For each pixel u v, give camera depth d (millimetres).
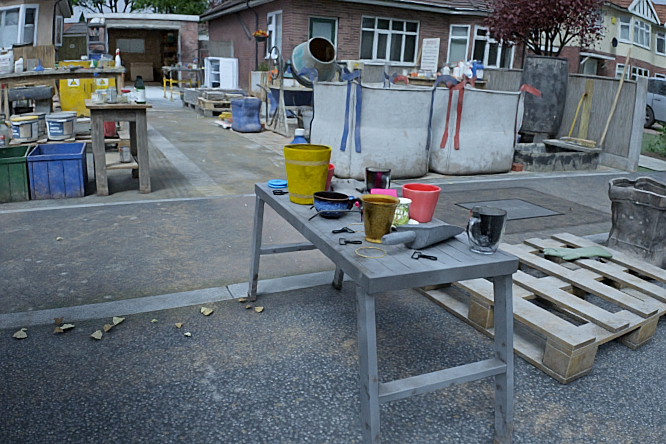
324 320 1876
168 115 8738
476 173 4731
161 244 2572
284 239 2739
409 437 1294
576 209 3708
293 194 1538
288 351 1661
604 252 2255
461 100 4415
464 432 1319
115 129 5170
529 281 1962
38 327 1706
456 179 4553
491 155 4709
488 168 4742
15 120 4560
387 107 4121
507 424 1228
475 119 4578
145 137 3428
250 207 3324
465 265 1119
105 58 7372
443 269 1095
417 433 1310
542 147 5822
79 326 1741
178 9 26118
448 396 1469
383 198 1263
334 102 4246
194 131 6854
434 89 4284
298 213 1446
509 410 1228
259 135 6760
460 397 1467
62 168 3256
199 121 8056
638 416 1354
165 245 2561
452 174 4651
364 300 1054
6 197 3149
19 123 4556
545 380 1562
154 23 17409
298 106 7483
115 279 2137
